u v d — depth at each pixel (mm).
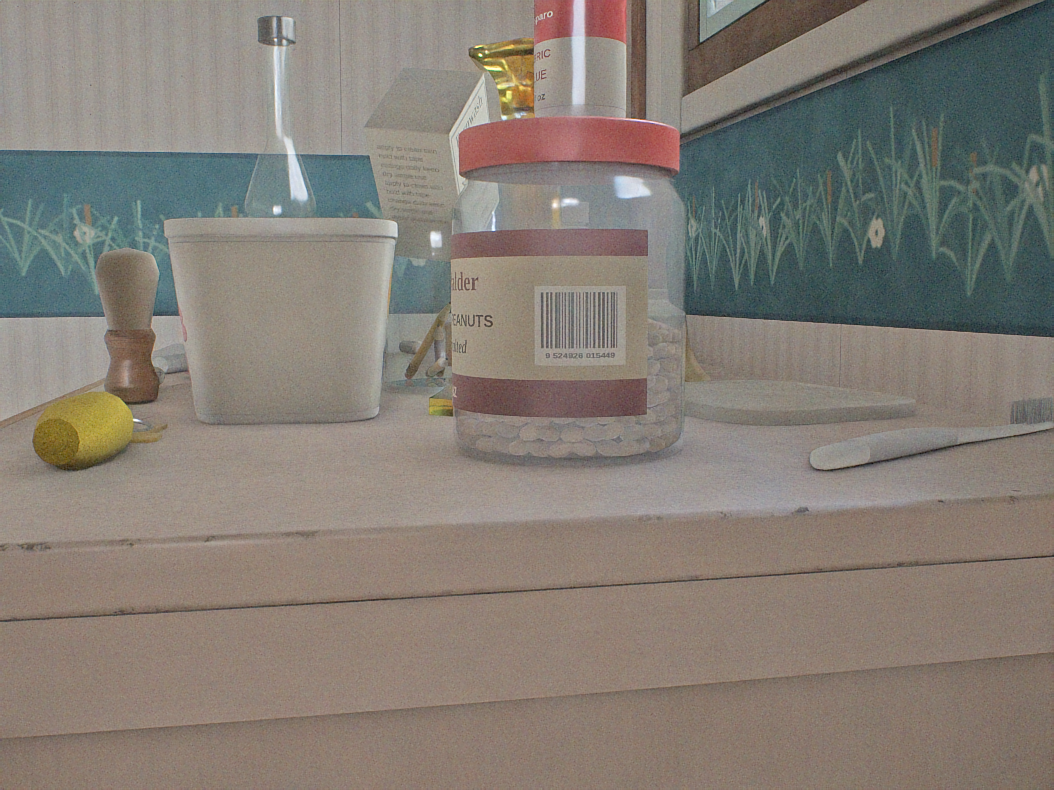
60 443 390
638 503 339
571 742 337
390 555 306
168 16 1189
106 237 1199
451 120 657
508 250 403
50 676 295
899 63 729
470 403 424
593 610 322
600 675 331
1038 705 371
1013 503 346
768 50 919
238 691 308
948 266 679
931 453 439
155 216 1207
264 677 308
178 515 323
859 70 782
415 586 309
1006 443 466
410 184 684
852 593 339
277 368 538
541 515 321
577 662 328
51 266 1190
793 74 855
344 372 544
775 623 338
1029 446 456
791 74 859
